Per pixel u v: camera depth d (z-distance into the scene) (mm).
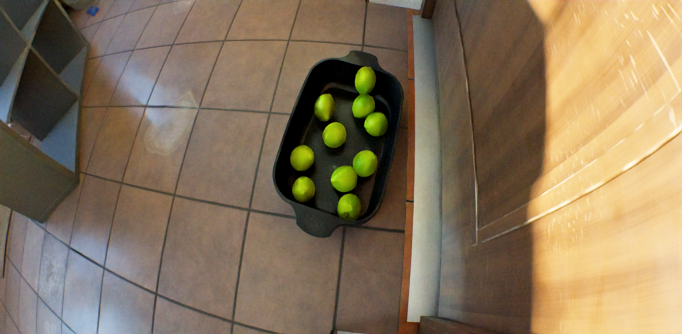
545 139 258
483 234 393
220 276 608
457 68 590
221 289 598
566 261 202
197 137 728
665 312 73
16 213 630
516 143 325
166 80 803
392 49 824
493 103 402
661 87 93
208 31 869
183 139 727
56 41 721
